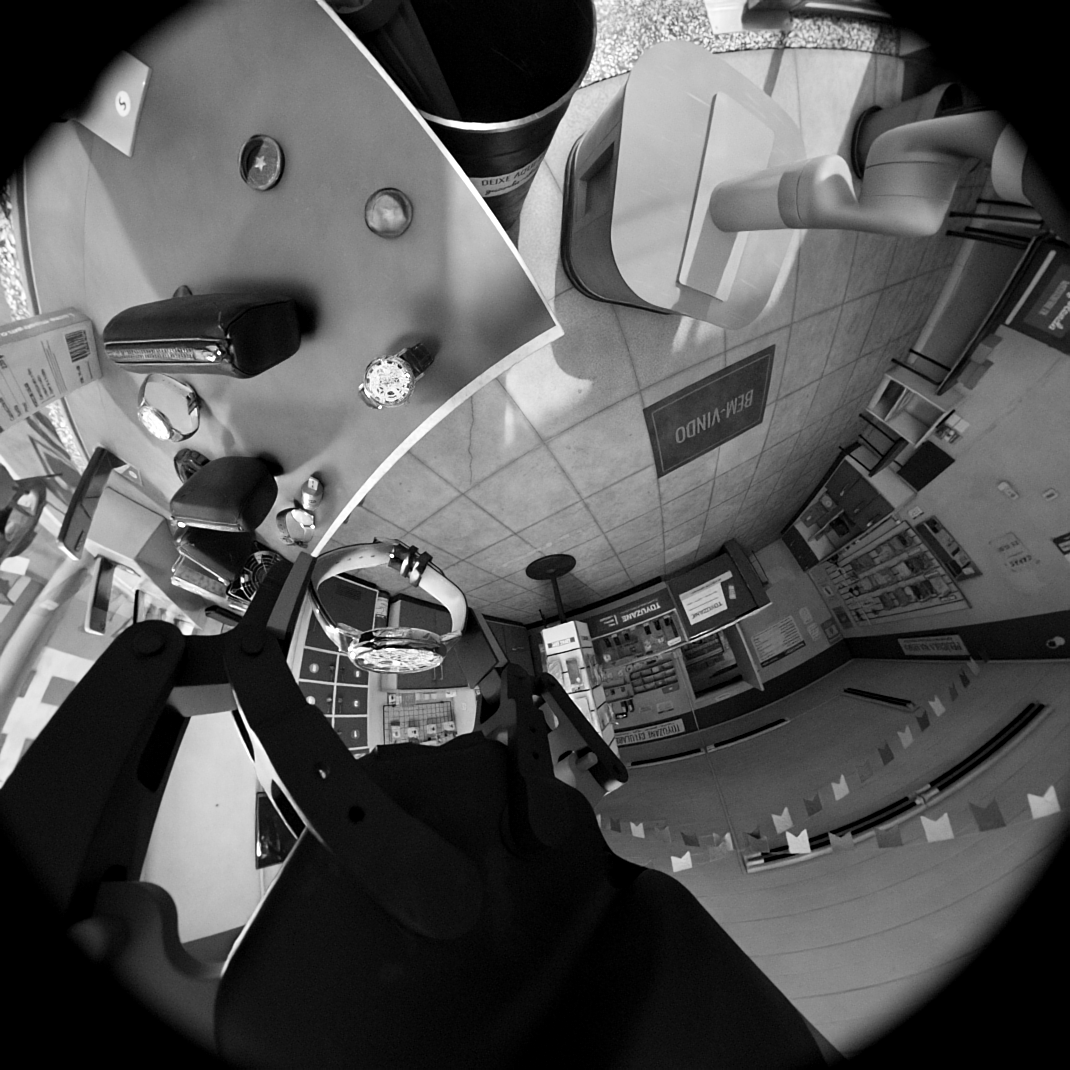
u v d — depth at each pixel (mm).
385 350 150
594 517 1388
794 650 2241
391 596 1874
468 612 109
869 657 1213
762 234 153
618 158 109
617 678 3792
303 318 102
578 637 1333
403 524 1143
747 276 230
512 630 2861
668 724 2876
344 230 66
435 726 1590
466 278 120
